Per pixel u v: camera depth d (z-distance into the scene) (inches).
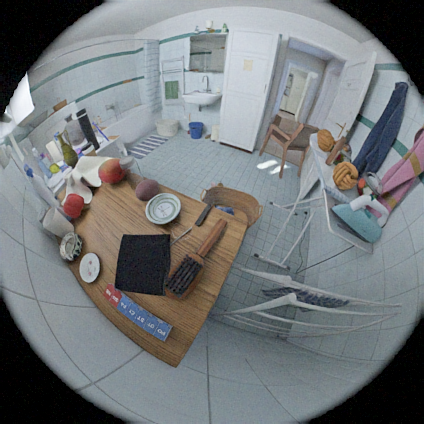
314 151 24.39
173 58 50.05
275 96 54.98
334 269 26.52
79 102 40.04
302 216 55.82
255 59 35.68
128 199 14.17
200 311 8.49
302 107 141.38
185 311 8.37
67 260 7.85
